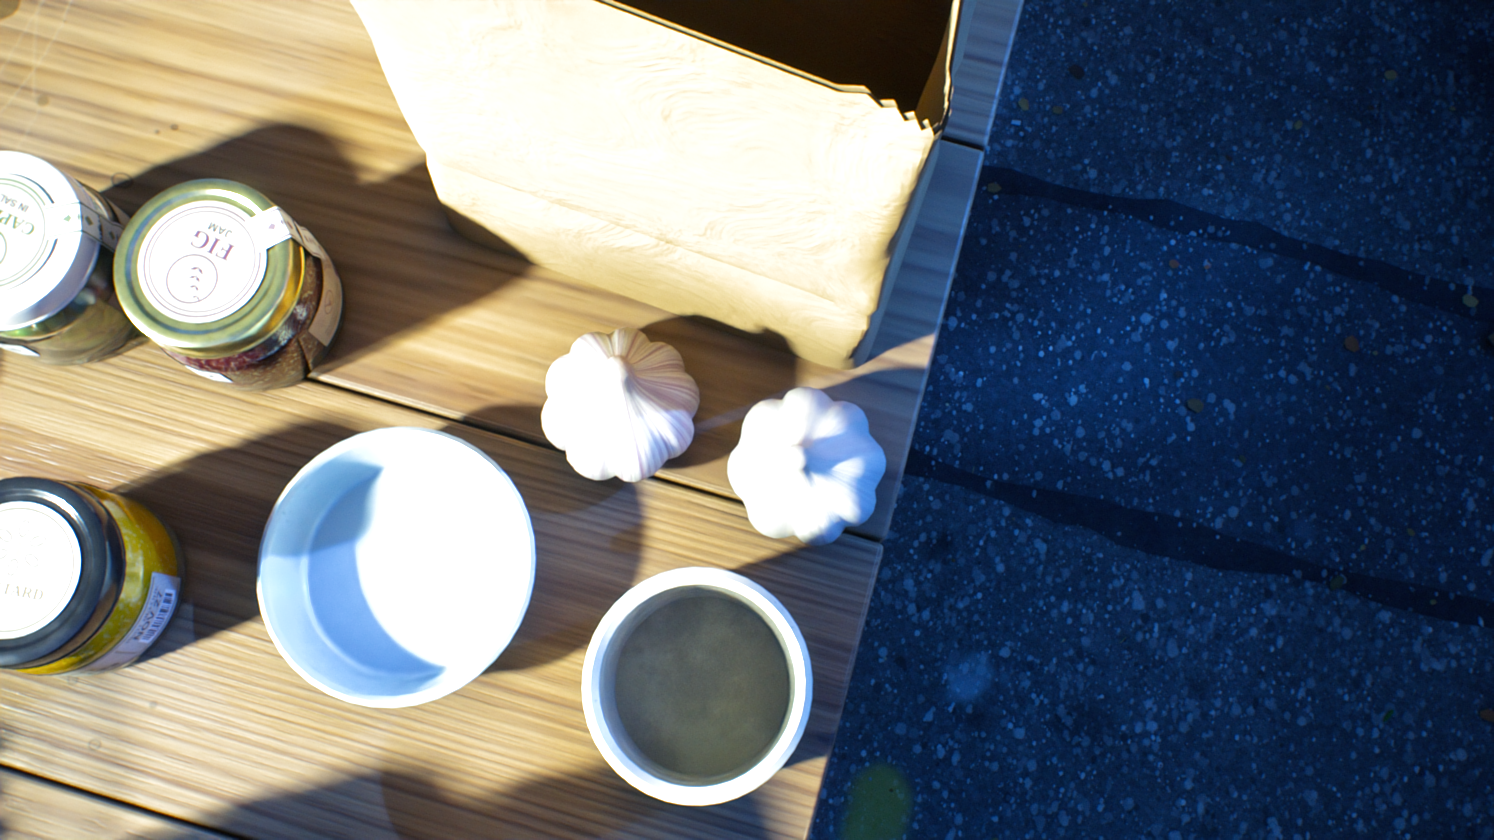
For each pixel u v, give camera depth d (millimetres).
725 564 442
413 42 321
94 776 423
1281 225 1391
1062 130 1412
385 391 454
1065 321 1363
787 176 316
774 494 416
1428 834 1249
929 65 428
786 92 277
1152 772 1259
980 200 1392
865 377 457
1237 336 1361
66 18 485
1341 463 1332
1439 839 1248
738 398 455
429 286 463
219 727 427
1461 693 1280
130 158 472
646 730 424
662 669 428
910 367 458
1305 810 1253
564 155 354
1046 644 1286
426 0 298
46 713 427
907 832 1243
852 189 308
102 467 446
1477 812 1255
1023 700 1273
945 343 1355
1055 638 1287
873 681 1275
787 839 421
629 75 297
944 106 272
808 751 428
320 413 452
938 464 1325
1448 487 1328
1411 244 1388
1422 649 1290
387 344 458
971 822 1246
